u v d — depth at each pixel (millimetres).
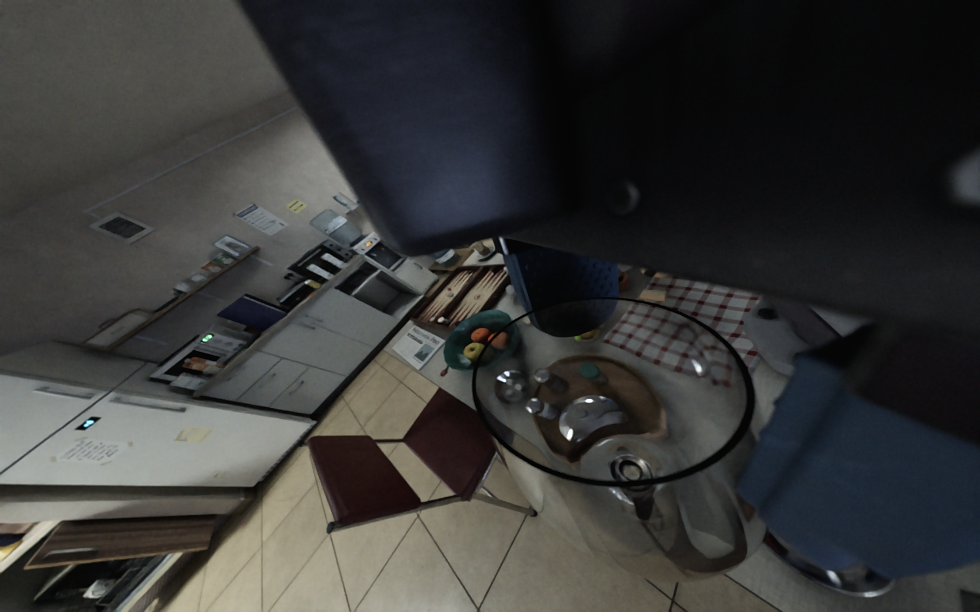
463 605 905
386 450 1609
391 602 1023
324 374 2249
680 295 561
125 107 1406
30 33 909
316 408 2243
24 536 1468
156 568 1569
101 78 1194
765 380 389
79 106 1242
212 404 1791
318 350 2196
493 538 999
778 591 266
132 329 1776
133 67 1244
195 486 1828
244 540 1692
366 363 2532
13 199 1465
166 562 1567
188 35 1278
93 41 1048
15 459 1305
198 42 1345
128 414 1519
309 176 2466
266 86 2045
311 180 2480
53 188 1579
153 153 1866
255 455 1932
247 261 2262
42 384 1327
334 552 1302
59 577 1515
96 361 1676
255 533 1685
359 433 1860
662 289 595
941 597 226
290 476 1919
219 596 1476
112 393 1472
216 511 1811
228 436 1819
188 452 1701
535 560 892
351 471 679
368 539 1257
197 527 1704
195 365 1756
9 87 1005
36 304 1649
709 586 680
